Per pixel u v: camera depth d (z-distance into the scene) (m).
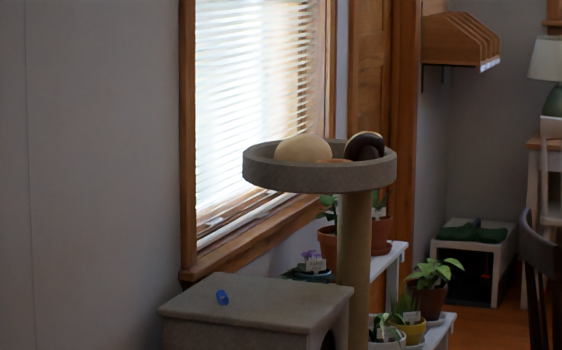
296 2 3.402
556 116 5.025
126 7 2.305
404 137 4.698
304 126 3.613
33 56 1.989
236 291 2.555
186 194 2.613
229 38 2.897
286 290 2.567
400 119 4.690
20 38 1.944
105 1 2.220
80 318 2.218
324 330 2.437
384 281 4.818
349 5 3.764
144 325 2.492
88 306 2.246
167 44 2.499
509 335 4.641
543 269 2.617
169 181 2.563
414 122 4.693
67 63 2.103
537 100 5.279
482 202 5.458
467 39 4.687
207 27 2.792
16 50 1.936
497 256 4.946
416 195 4.895
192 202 2.652
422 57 4.767
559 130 4.630
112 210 2.316
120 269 2.367
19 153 1.971
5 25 1.897
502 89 5.328
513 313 4.933
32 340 2.052
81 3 2.132
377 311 4.748
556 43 4.930
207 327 2.400
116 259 2.347
